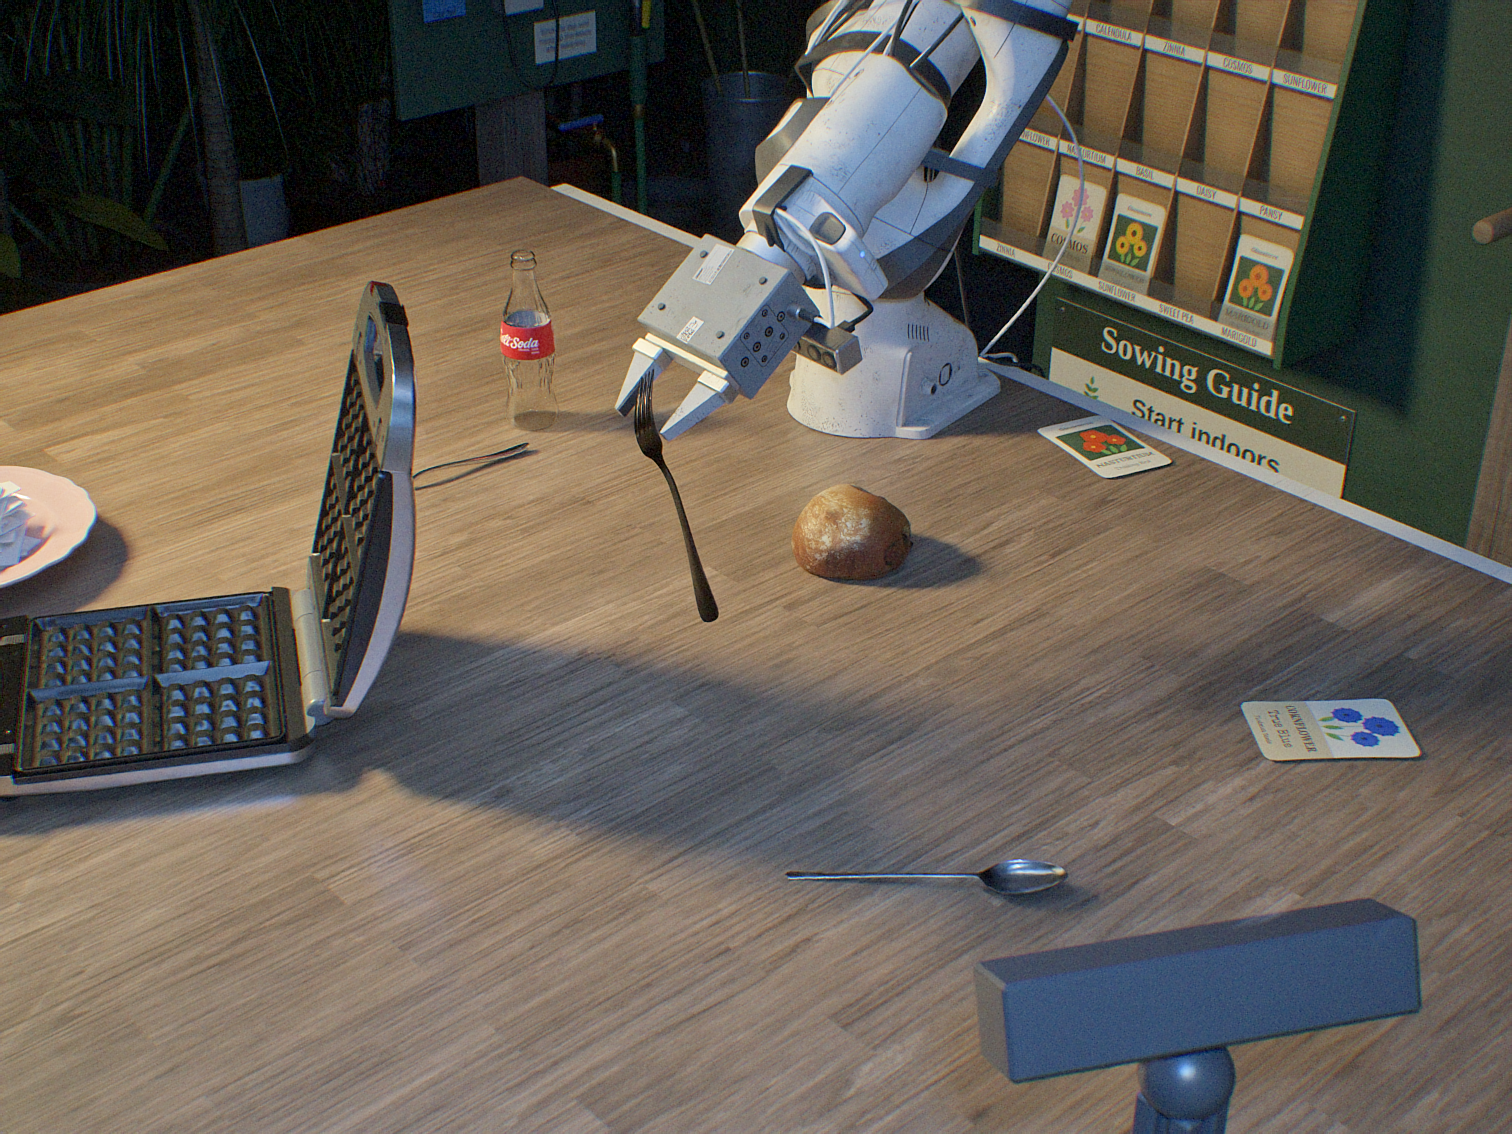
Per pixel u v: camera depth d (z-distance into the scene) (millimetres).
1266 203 2556
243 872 1445
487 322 2285
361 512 1509
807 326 1629
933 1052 1294
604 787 1534
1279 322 2522
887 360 2013
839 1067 1282
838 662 1686
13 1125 1237
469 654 1693
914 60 1826
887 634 1724
